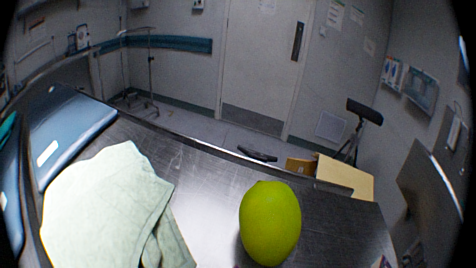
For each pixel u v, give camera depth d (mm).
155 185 177
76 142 165
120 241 99
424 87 474
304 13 1317
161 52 1914
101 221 100
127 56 2073
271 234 107
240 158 274
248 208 124
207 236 150
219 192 198
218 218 169
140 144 234
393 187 847
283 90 1728
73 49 878
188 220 159
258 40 1577
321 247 148
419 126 567
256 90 1817
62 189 103
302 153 1829
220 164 238
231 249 143
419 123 568
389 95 1063
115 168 174
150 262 101
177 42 1780
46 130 141
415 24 470
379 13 948
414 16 453
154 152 228
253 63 1697
